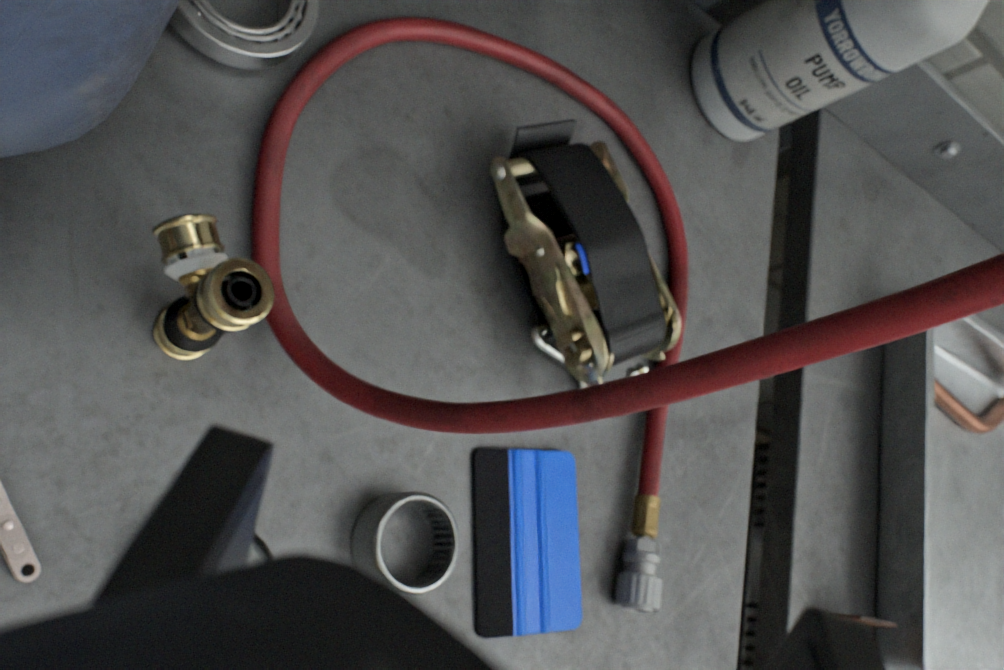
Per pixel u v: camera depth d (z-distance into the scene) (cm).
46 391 36.3
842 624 5.9
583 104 59.0
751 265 66.9
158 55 41.8
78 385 37.1
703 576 57.5
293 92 44.4
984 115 76.1
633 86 62.5
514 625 47.4
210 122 42.8
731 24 64.3
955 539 76.6
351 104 47.9
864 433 71.9
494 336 50.8
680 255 60.3
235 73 44.1
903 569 67.0
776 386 70.2
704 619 56.8
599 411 31.3
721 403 61.8
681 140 64.6
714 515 59.2
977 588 77.3
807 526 65.1
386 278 47.2
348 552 43.0
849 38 56.6
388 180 48.4
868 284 76.5
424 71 51.4
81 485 36.4
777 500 66.2
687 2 68.2
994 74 73.5
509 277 52.3
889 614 66.8
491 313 51.0
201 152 42.2
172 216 40.8
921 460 68.8
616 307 48.8
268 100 44.9
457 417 35.1
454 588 46.2
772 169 71.0
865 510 70.0
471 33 52.4
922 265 83.0
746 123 65.4
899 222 81.8
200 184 41.9
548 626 48.4
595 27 61.2
